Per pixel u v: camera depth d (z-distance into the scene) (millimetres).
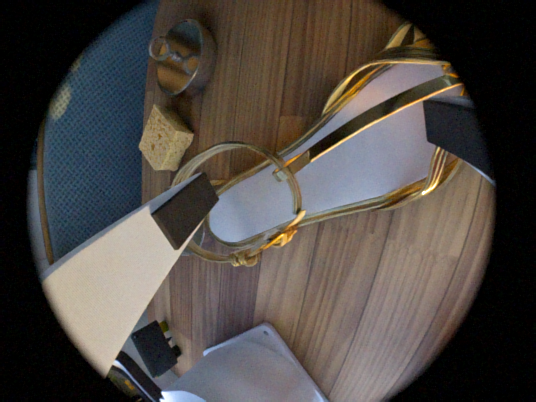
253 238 156
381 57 82
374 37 111
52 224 473
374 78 106
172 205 60
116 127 544
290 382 153
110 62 480
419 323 117
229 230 166
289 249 162
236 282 198
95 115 492
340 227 139
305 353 166
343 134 73
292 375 160
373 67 106
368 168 114
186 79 177
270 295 178
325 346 155
